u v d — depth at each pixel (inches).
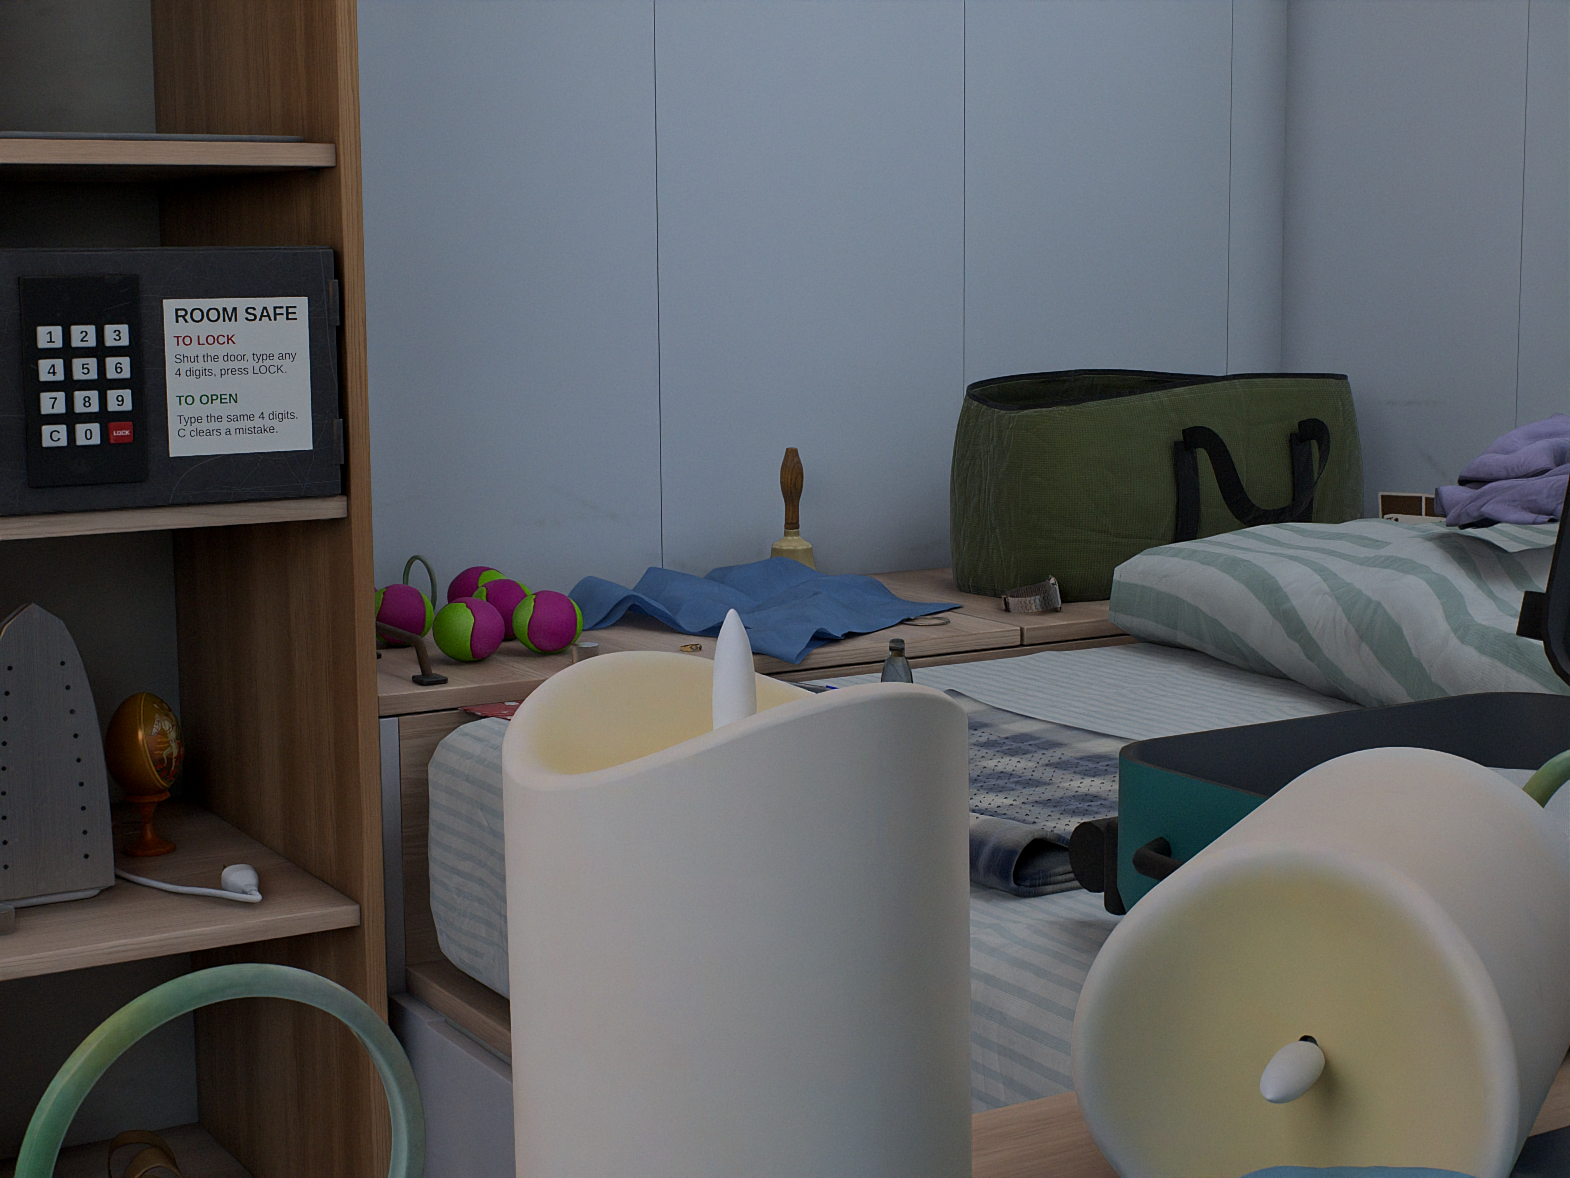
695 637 93.19
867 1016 14.38
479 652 87.27
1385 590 79.16
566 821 14.39
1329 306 119.22
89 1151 93.96
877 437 110.53
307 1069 85.04
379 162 96.82
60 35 89.56
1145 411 101.92
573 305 101.93
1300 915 16.05
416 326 98.43
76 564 92.11
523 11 99.25
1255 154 120.12
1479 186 110.35
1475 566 82.04
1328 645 81.56
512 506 101.54
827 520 109.65
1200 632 90.13
